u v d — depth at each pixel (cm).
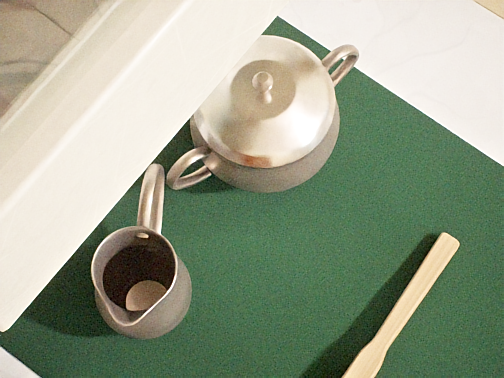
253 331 94.7
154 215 93.2
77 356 94.4
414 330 94.4
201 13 38.5
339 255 96.4
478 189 97.9
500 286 95.3
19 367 94.5
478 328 94.3
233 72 90.5
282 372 93.6
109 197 41.5
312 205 97.8
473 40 102.4
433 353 93.8
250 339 94.5
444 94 100.9
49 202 37.5
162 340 94.6
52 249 40.0
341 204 97.8
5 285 38.5
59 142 35.9
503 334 94.1
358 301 95.2
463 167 98.5
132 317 85.9
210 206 98.0
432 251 95.1
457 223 97.0
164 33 37.1
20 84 42.4
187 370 93.8
